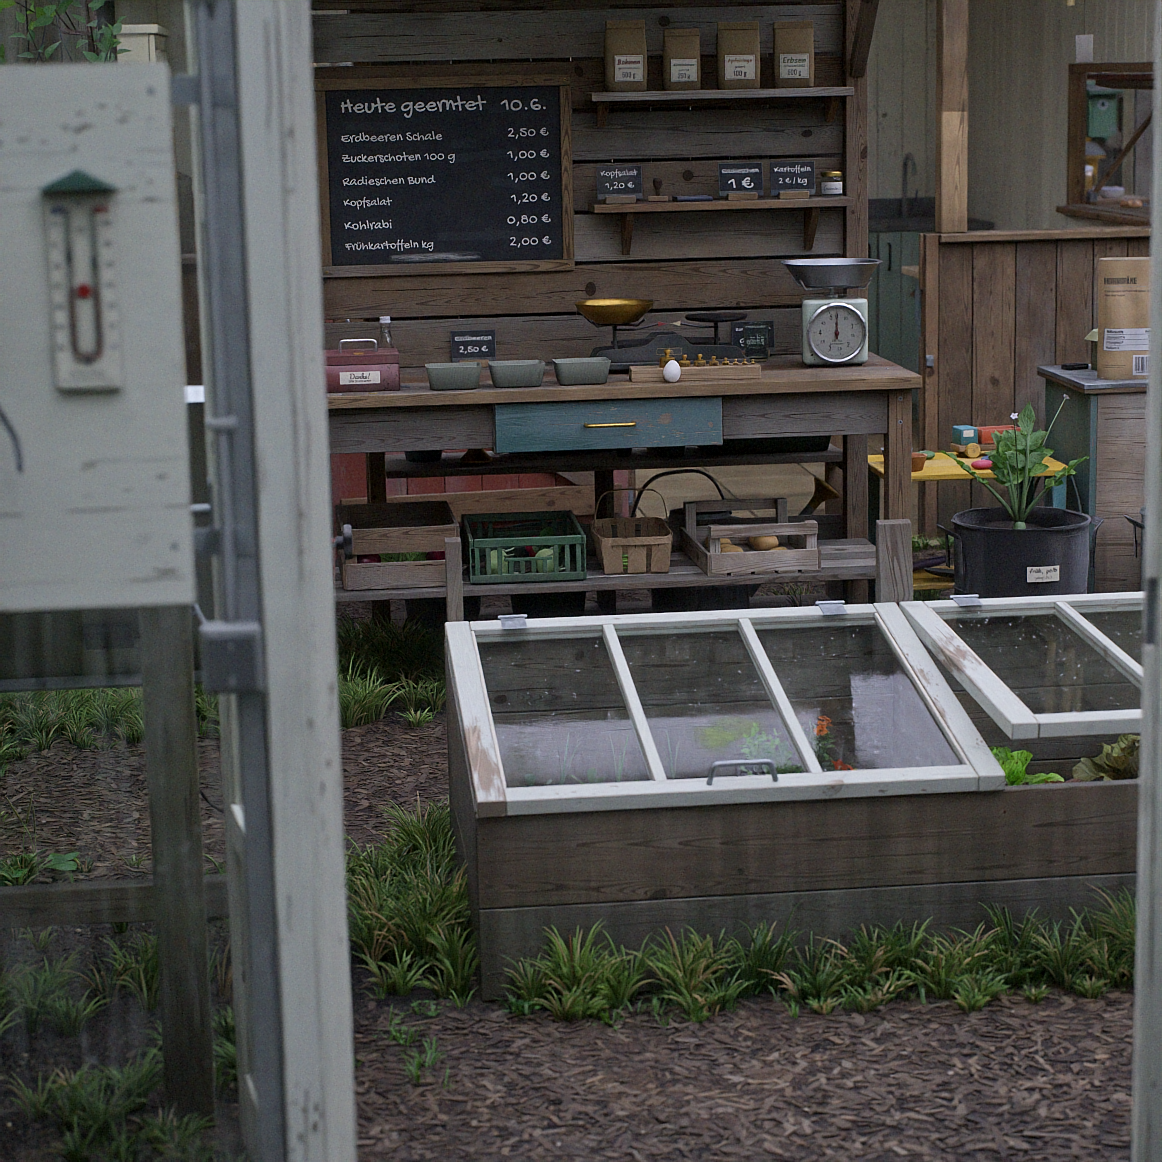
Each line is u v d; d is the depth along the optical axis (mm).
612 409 6578
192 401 4212
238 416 2835
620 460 7283
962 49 8708
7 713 6604
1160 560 2973
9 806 5977
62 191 2739
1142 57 9721
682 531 7107
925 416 8945
